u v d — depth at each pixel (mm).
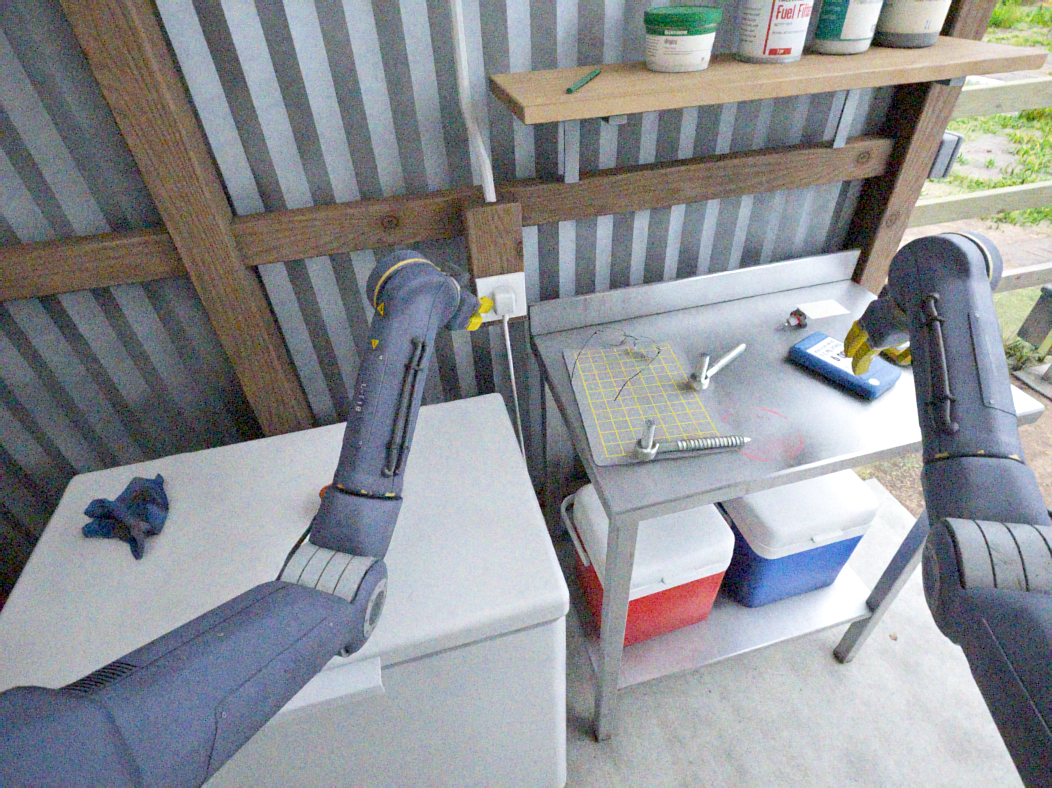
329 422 1169
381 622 693
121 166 801
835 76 717
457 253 1021
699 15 711
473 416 990
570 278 1112
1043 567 414
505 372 1214
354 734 795
